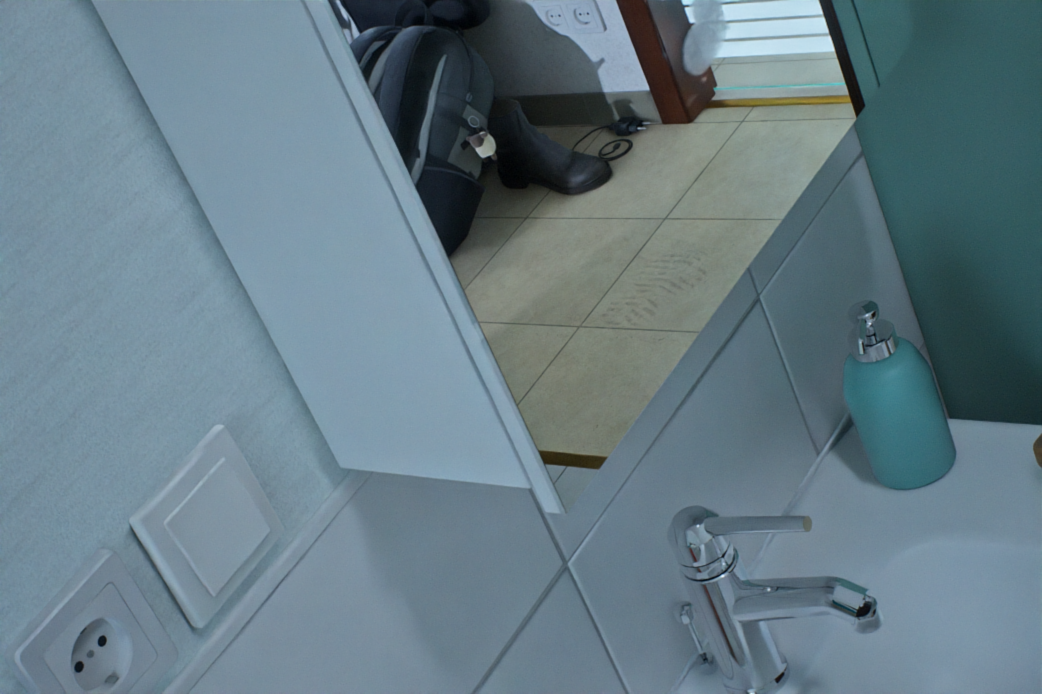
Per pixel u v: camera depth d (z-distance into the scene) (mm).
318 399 1170
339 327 1113
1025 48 1537
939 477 1577
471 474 1138
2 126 1005
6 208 1009
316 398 1170
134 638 1073
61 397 1041
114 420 1070
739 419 1555
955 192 1661
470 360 1071
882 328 1539
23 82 1014
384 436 1159
